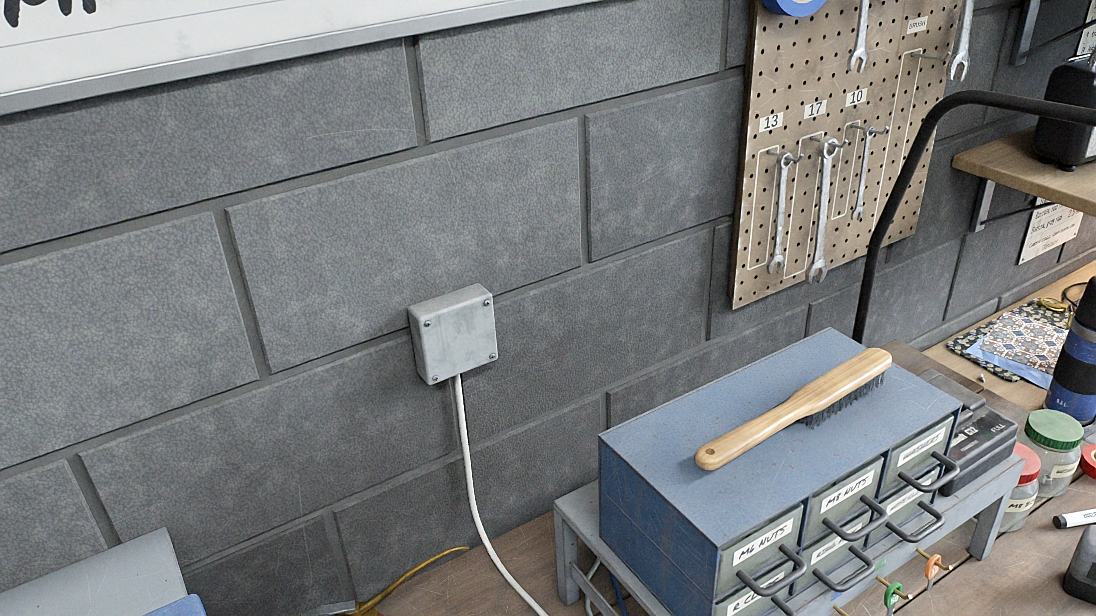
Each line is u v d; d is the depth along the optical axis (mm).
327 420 904
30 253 676
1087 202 1176
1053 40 1254
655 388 1187
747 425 749
